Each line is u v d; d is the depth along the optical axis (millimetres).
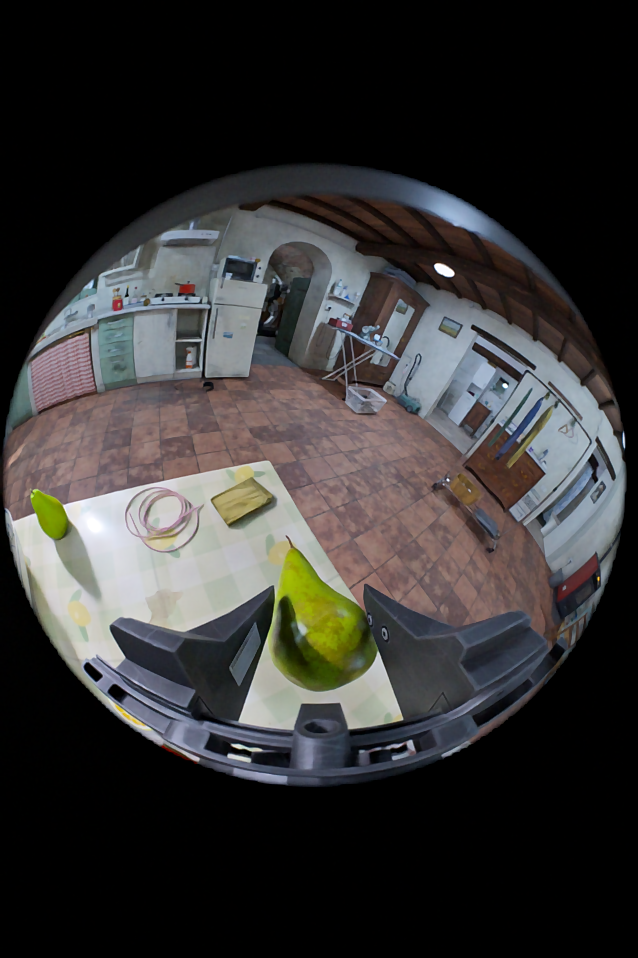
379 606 81
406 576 1224
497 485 2393
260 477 425
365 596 102
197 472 1287
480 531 1828
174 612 210
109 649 125
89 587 166
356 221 1264
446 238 905
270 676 193
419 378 3517
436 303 2721
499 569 1512
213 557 285
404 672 53
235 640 59
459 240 806
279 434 1856
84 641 103
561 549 1688
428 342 3144
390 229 1254
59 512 172
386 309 2612
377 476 1875
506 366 2867
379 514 1547
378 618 81
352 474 1779
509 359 2499
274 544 334
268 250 1675
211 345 1893
